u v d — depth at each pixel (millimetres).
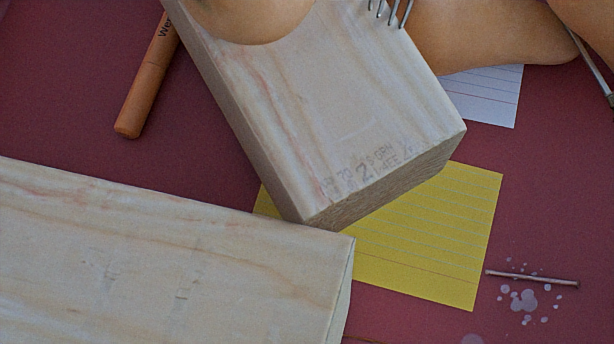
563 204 474
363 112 396
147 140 486
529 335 449
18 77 500
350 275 407
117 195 385
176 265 368
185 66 503
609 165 482
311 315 359
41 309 353
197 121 491
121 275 364
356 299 455
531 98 496
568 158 484
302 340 353
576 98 497
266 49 402
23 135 487
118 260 368
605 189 477
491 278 460
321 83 398
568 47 480
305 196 379
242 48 401
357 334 449
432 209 472
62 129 489
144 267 367
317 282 368
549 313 453
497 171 481
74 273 363
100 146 485
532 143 487
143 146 485
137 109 479
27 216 377
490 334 449
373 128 393
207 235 377
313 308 361
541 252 465
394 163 389
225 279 366
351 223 461
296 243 377
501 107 494
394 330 450
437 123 397
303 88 397
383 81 402
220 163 482
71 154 483
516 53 473
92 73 501
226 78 396
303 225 384
